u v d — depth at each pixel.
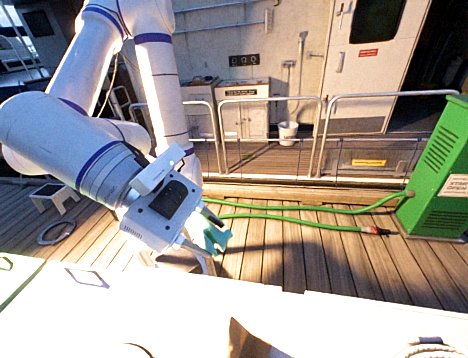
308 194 1.881
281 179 2.335
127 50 3.048
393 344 0.461
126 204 0.310
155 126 0.813
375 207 1.661
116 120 0.419
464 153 1.153
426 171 1.394
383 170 2.144
